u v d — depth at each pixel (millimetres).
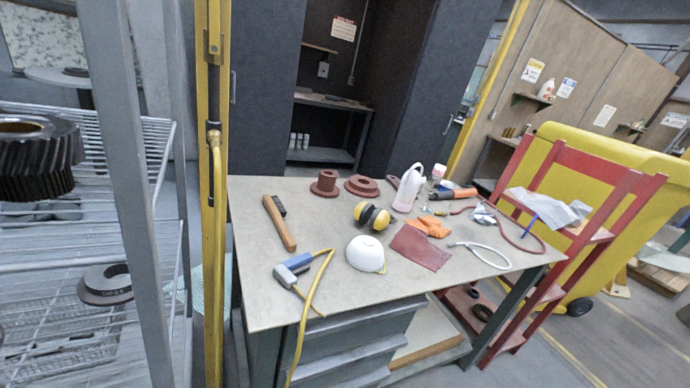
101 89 252
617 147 1619
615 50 4177
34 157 377
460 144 3860
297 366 734
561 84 4054
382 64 3225
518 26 3186
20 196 400
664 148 5865
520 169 2297
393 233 958
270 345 619
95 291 671
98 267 722
